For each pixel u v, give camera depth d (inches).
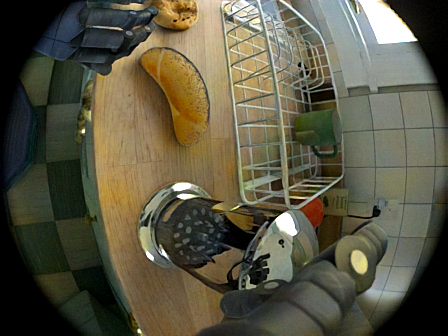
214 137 12.82
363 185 20.98
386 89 17.37
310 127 16.48
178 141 11.09
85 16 3.55
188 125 10.07
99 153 8.13
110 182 8.49
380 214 19.18
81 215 34.19
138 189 9.48
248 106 13.64
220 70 13.20
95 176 8.16
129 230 9.01
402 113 16.21
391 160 18.00
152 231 9.41
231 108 13.85
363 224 2.20
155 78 9.46
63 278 28.30
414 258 14.64
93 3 30.77
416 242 14.82
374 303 17.97
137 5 8.62
